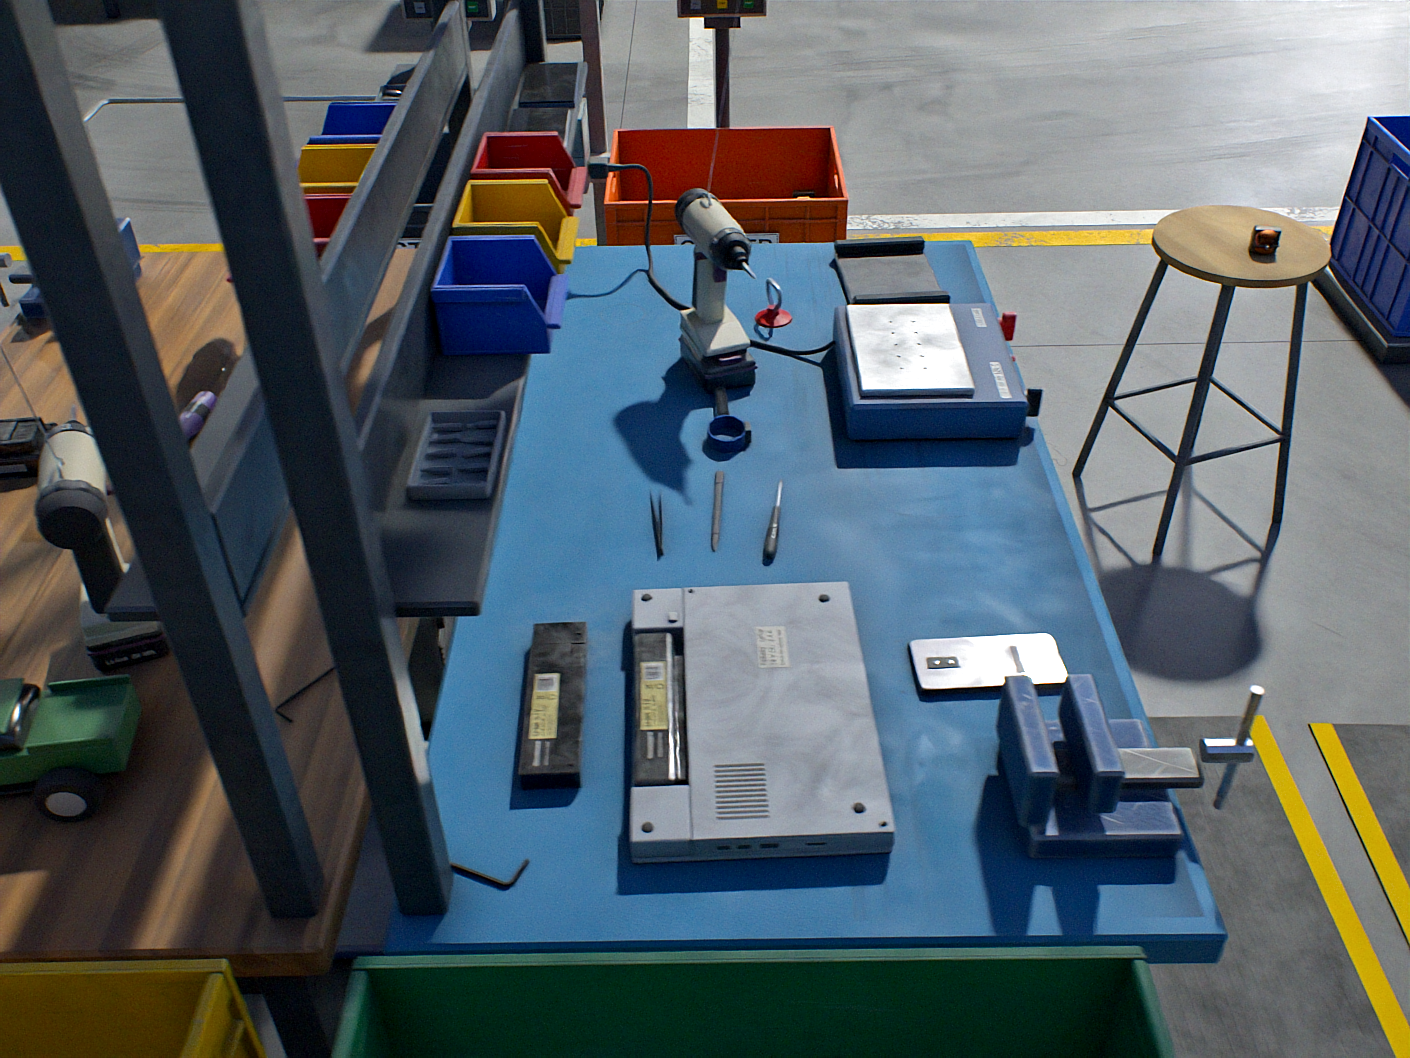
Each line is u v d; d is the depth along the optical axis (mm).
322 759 1245
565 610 1407
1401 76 5182
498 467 1073
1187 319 3699
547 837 1168
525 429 1684
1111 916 1096
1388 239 3471
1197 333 3637
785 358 1814
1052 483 1576
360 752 978
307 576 1458
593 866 1143
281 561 1479
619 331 1880
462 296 1170
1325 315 3705
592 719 1281
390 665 926
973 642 1345
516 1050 992
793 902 1111
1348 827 2290
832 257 2054
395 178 1419
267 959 1089
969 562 1462
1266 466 3137
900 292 1935
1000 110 4971
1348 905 2158
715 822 1138
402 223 1448
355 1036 892
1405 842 2257
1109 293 3826
